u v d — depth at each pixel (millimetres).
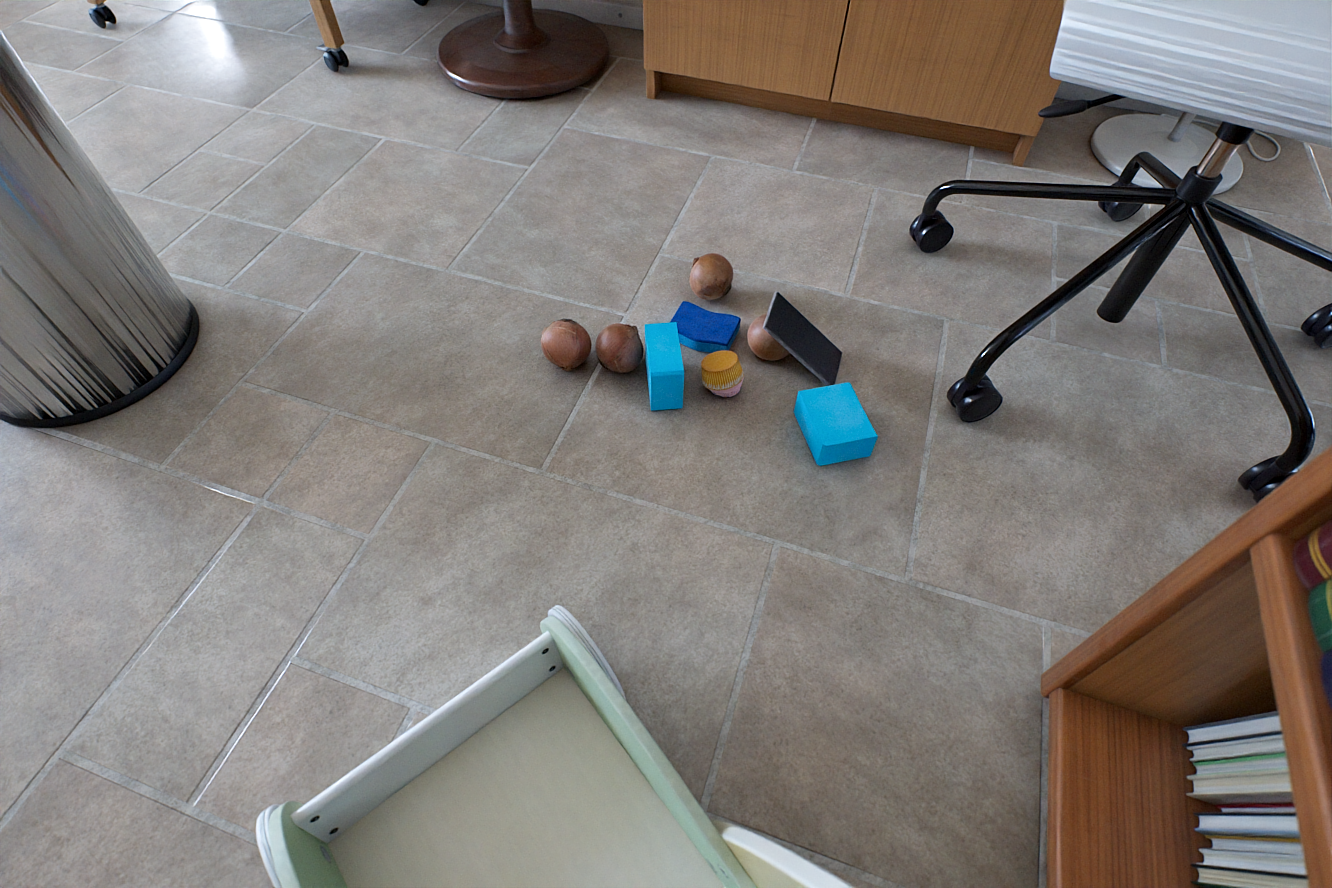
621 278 1216
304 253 1250
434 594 864
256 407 1039
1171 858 653
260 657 816
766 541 912
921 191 1375
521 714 736
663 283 1209
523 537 912
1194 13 643
